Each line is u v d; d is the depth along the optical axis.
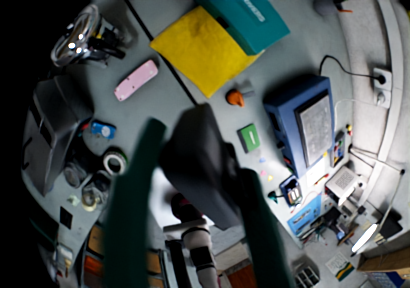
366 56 0.304
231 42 0.235
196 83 0.265
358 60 0.356
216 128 0.091
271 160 0.491
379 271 0.589
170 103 0.264
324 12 0.215
